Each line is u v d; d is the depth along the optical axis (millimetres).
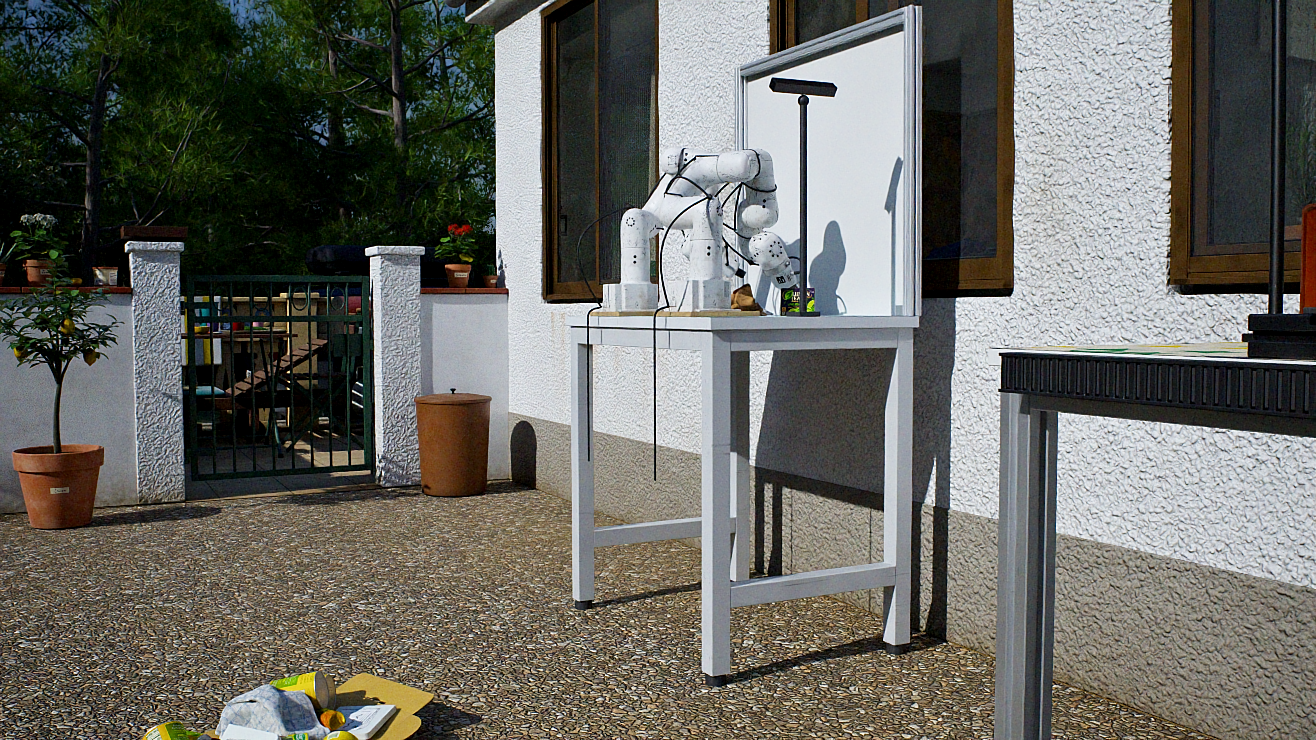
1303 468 2124
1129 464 2487
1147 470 2445
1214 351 1204
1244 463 2237
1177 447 2376
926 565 3082
